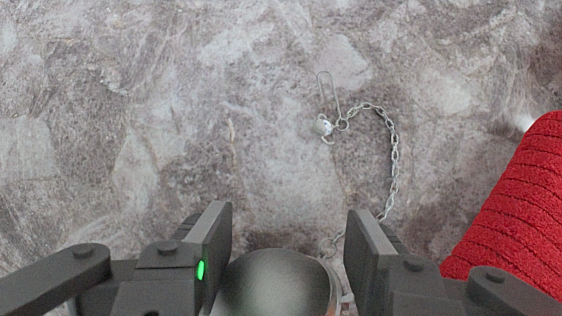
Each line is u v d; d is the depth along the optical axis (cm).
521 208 10.4
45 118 14.5
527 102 13.6
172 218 14.0
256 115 14.1
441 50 13.9
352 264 10.3
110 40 14.6
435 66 13.9
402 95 13.9
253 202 13.9
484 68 13.8
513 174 11.5
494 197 11.7
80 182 14.2
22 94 14.6
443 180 13.6
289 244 13.7
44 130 14.5
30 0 15.0
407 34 14.0
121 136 14.3
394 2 14.1
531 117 13.6
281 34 14.2
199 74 14.3
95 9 14.7
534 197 10.2
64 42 14.7
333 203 13.7
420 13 14.0
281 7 14.3
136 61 14.4
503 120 13.6
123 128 14.3
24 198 14.3
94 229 14.1
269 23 14.3
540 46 13.7
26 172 14.4
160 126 14.2
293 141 13.9
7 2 15.0
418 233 13.5
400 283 6.5
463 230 13.4
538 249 9.5
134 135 14.2
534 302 5.7
